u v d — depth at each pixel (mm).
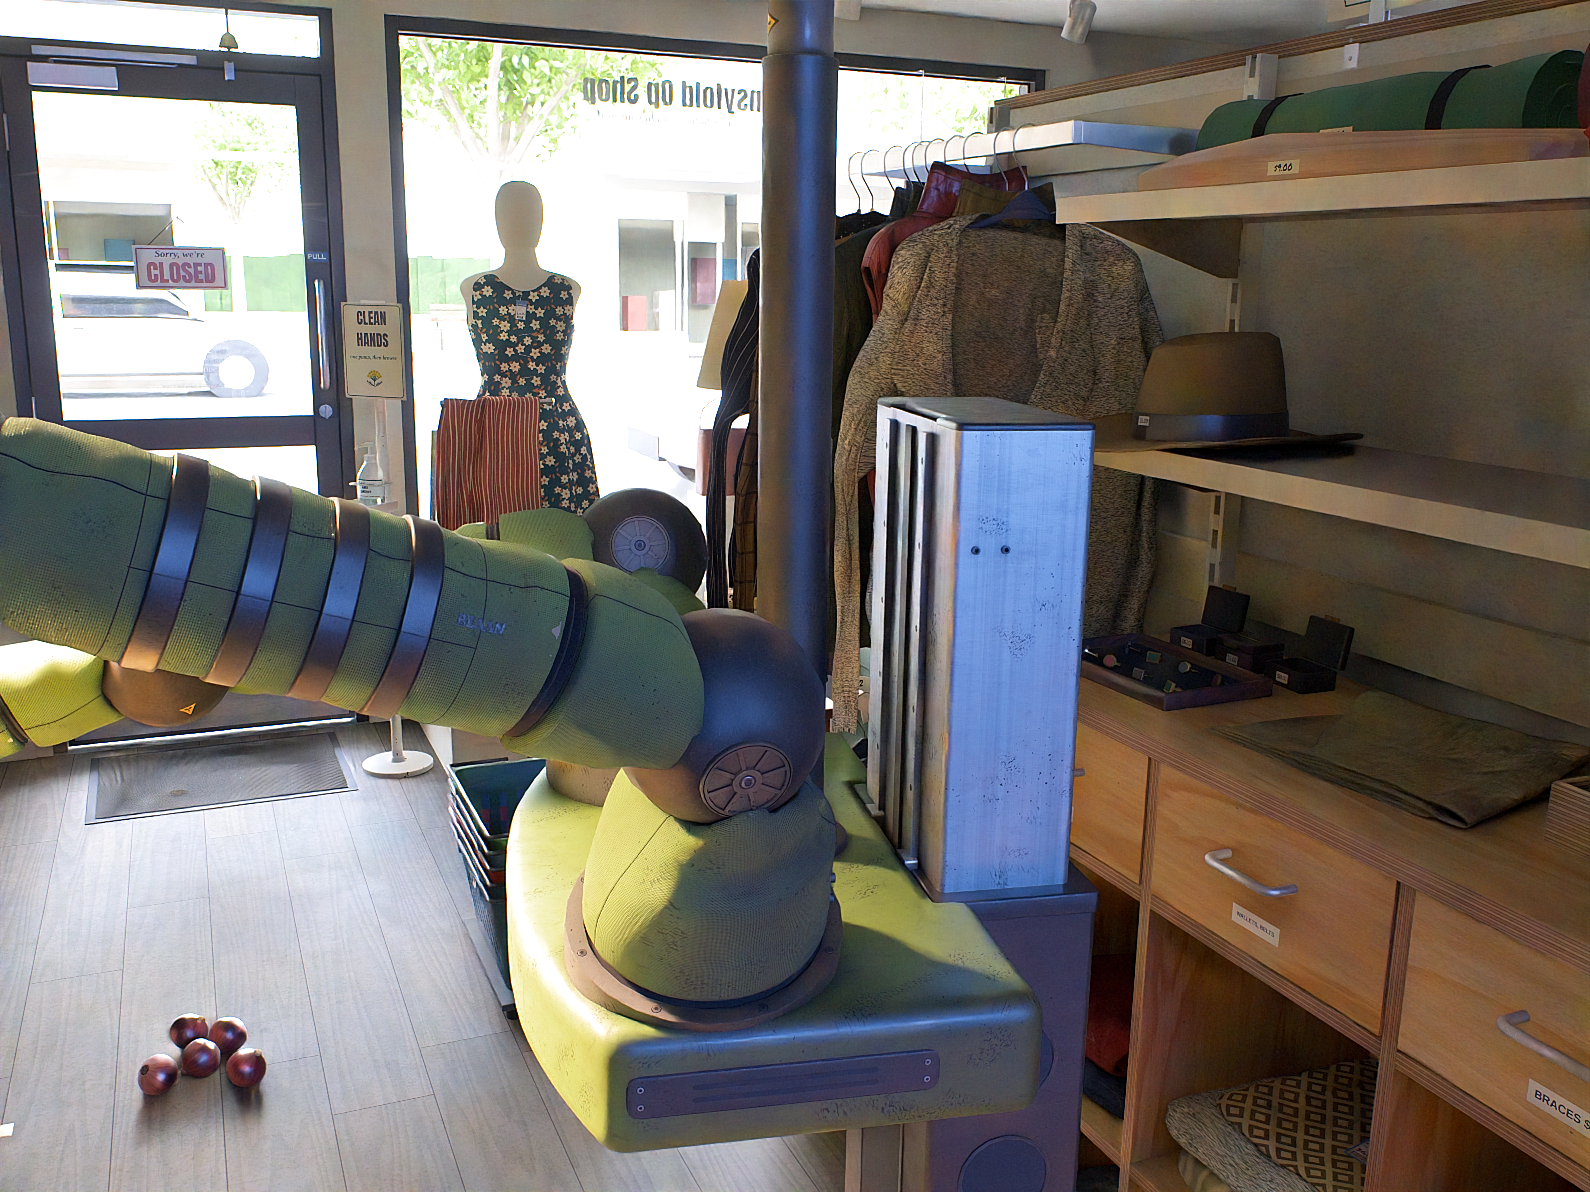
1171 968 1658
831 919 880
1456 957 1221
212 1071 2619
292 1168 2369
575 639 693
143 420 4295
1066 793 995
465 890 3453
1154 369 1719
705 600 4567
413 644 652
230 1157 2396
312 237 4377
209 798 4009
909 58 5029
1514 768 1399
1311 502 1452
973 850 990
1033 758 984
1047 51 5209
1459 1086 1228
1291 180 1444
